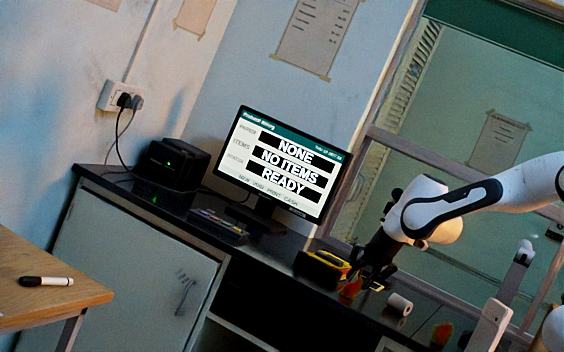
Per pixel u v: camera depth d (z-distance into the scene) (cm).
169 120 268.4
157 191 236.2
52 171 219.5
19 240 171.0
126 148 250.7
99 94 223.9
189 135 279.9
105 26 212.1
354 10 259.7
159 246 218.3
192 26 254.1
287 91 267.4
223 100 275.5
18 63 187.1
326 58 262.8
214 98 276.7
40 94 199.8
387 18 255.9
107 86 223.6
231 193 273.9
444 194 181.8
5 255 159.0
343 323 215.5
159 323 218.0
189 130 279.9
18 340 236.9
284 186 251.5
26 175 209.4
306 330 204.4
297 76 266.3
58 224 234.0
